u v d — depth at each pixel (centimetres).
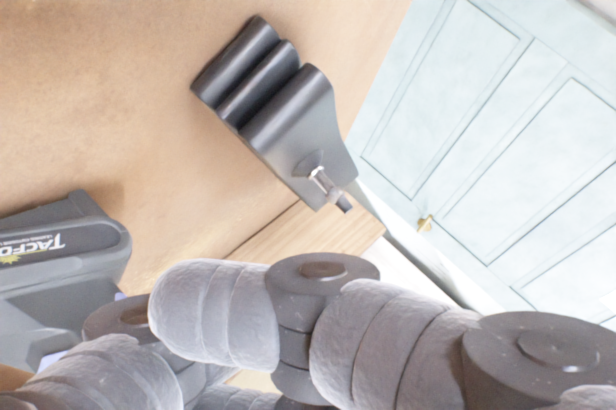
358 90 42.5
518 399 5.8
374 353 7.5
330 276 9.1
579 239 153.8
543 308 178.0
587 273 157.9
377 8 33.4
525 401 5.7
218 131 28.7
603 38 119.3
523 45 133.3
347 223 52.6
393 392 7.2
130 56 19.1
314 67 22.5
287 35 26.9
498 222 170.5
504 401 5.9
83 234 20.4
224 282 9.5
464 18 139.5
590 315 166.0
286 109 22.5
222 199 36.5
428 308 7.7
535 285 174.7
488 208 170.1
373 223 53.4
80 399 8.1
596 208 143.9
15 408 7.2
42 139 18.7
